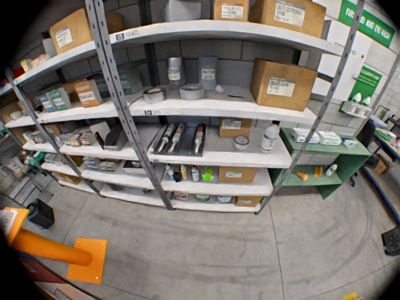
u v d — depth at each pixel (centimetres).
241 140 84.4
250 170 99.7
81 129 107.7
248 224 129.1
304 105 56.5
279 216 134.1
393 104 211.4
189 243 114.0
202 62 65.4
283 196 153.4
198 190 105.7
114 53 70.4
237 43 68.0
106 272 82.2
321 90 68.4
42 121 60.2
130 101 65.3
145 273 88.9
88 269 78.8
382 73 58.5
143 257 99.5
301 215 132.6
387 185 127.7
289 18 33.4
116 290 72.6
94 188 125.4
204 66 66.6
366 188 150.7
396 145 115.0
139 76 77.1
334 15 44.9
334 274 78.8
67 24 30.9
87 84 54.4
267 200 111.6
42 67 36.4
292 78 49.0
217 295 79.6
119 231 115.0
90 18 27.8
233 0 30.5
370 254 81.4
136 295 73.2
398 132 204.4
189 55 74.4
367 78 64.5
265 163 78.2
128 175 113.6
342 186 158.6
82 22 32.0
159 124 110.3
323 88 67.2
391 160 201.3
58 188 141.4
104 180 107.7
